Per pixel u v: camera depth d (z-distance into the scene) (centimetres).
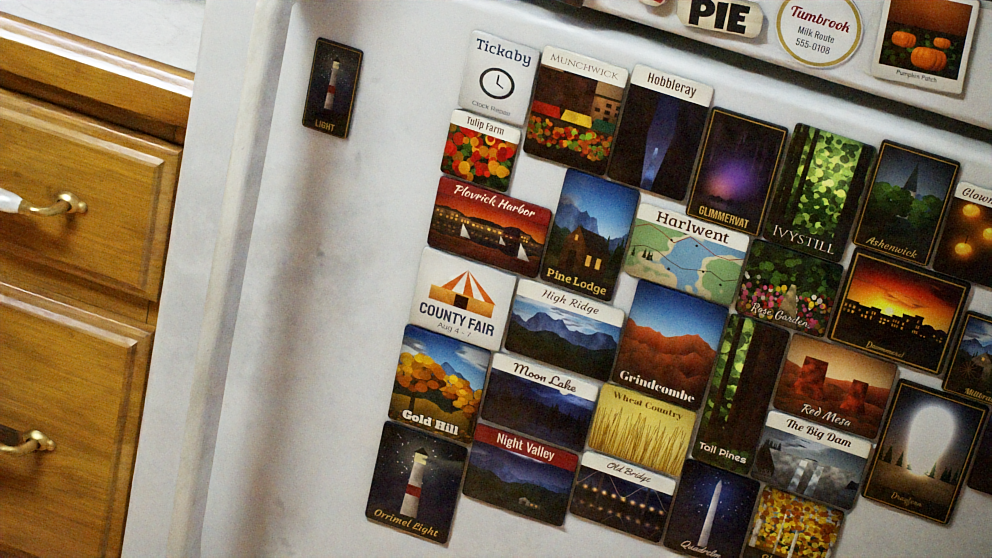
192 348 194.5
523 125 177.8
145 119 204.6
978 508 179.9
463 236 182.7
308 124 182.7
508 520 192.5
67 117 205.2
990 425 176.5
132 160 204.2
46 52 201.7
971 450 177.7
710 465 184.9
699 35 171.0
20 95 206.7
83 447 218.2
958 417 176.9
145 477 201.2
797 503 183.8
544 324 183.8
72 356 214.4
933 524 181.5
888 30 166.4
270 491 198.1
